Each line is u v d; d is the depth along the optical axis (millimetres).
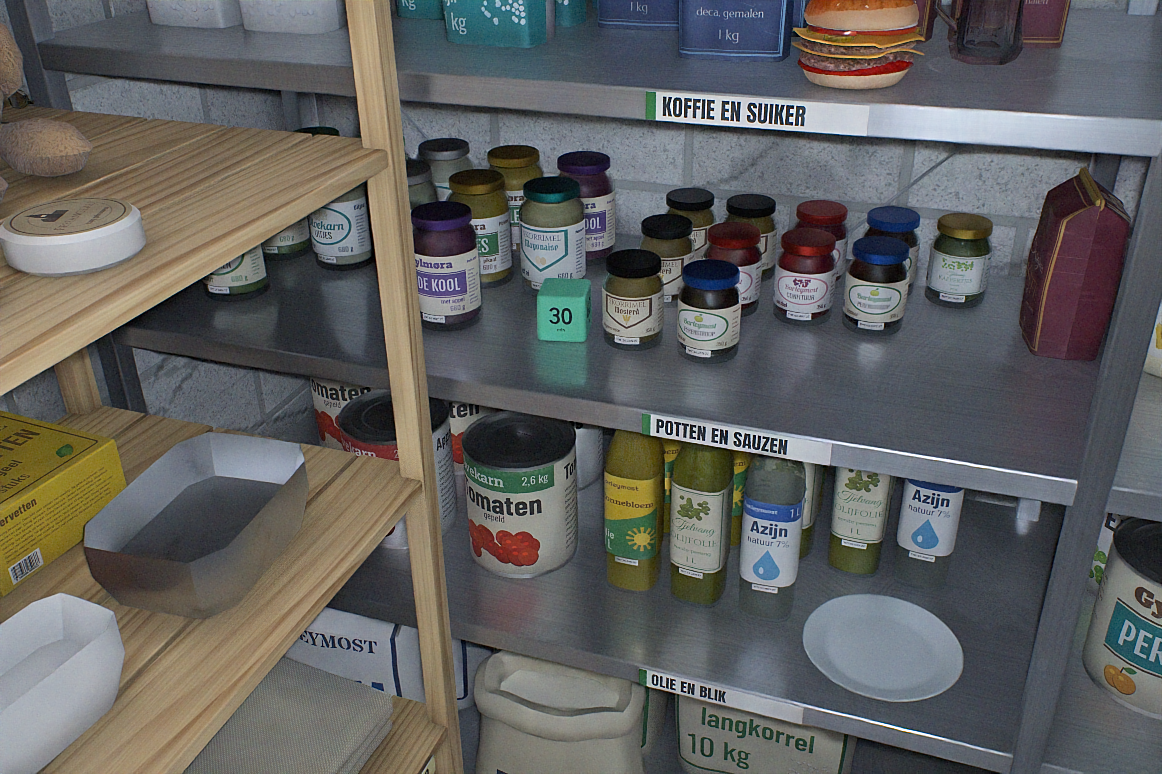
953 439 1096
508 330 1335
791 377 1217
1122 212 1171
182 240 838
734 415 1145
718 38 1079
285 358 1297
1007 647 1350
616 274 1242
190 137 1090
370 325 1353
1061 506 1601
